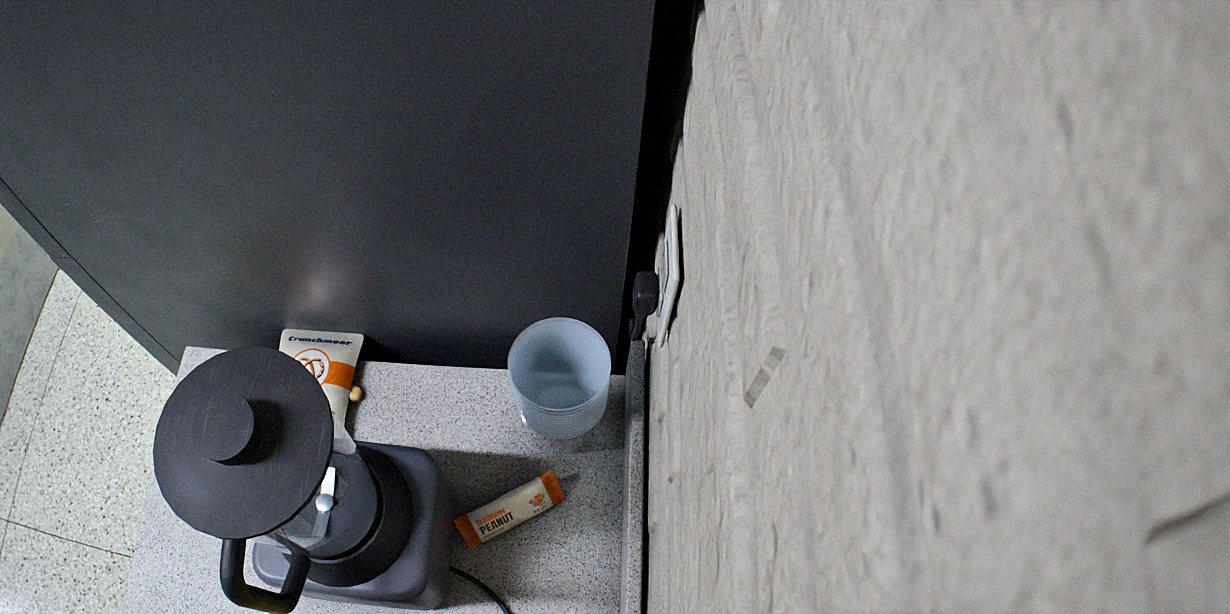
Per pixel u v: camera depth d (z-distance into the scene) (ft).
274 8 1.394
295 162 1.873
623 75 1.568
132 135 1.756
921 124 0.428
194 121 1.715
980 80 0.356
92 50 1.457
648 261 2.725
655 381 2.208
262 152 1.834
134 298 2.673
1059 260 0.283
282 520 1.295
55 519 5.060
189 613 2.212
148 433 5.593
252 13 1.403
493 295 2.492
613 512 2.504
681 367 1.641
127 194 2.010
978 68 0.357
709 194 1.310
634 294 1.872
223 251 2.305
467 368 2.809
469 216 2.079
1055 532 0.264
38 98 1.591
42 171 1.892
